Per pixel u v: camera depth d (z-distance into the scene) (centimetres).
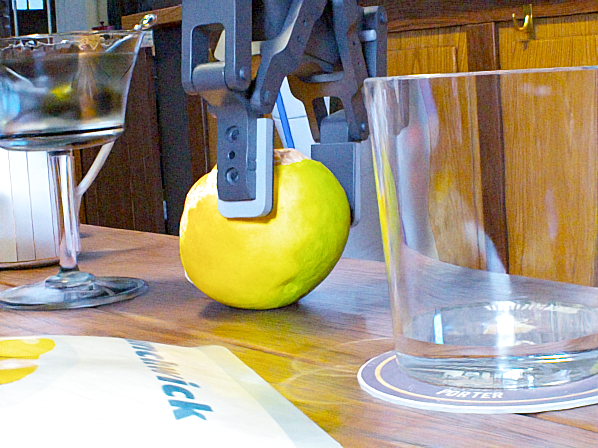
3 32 129.2
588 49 235.9
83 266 65.9
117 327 47.6
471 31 261.6
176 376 26.6
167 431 23.7
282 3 46.7
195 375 27.7
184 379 26.5
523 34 251.5
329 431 31.5
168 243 73.7
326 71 50.1
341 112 54.2
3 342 28.4
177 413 24.4
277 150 49.0
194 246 47.7
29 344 28.4
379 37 54.4
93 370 25.7
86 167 424.8
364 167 85.8
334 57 50.5
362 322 45.8
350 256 91.7
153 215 388.7
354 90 51.3
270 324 46.6
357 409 33.5
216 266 47.5
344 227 49.0
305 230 47.2
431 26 271.8
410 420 32.0
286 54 45.8
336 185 48.8
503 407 32.1
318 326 45.6
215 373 29.3
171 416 24.2
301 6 46.7
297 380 37.3
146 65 381.3
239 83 43.4
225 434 24.0
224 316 48.8
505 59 256.8
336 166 52.4
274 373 38.4
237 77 43.3
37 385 24.5
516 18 250.1
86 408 24.0
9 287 59.8
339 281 55.6
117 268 64.3
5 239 65.8
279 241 46.9
